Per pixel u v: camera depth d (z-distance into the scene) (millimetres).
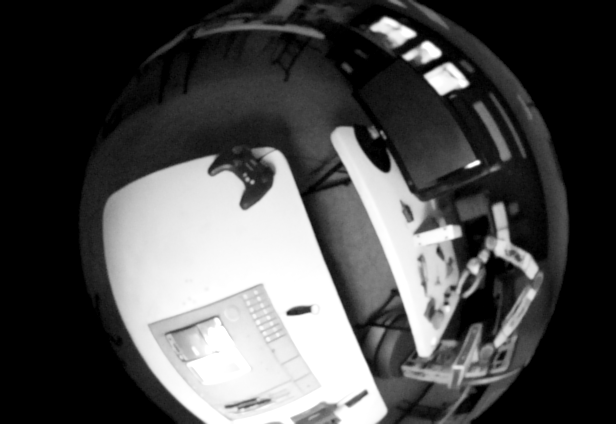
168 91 704
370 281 1336
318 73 1806
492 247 541
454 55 1326
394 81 463
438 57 1745
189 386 172
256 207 402
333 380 375
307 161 1300
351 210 1403
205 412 143
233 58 1149
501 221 2338
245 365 283
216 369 242
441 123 423
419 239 671
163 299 234
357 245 1350
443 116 405
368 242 1417
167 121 738
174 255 276
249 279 355
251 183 371
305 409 300
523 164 1468
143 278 215
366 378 427
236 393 237
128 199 213
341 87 1950
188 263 291
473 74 1346
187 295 272
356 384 403
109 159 352
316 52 1993
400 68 412
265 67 1353
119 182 481
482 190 2443
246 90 1160
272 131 1204
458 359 512
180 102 799
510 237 2292
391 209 663
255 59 1313
